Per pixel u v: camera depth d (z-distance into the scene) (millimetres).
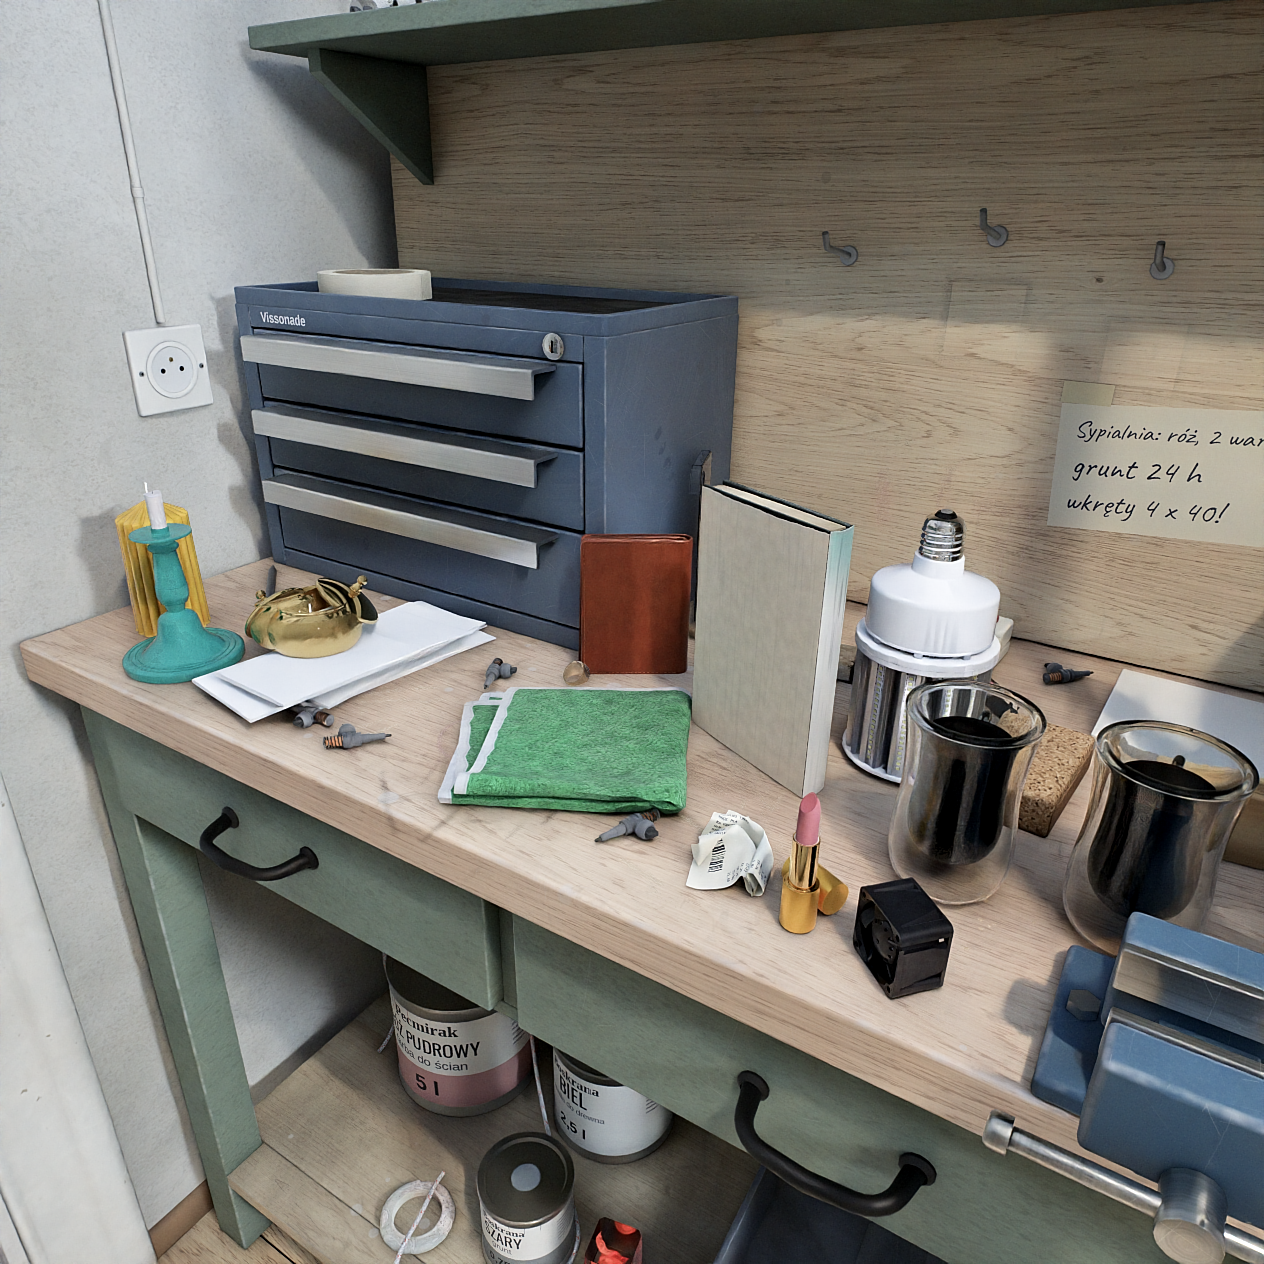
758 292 917
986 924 538
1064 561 850
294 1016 1345
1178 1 661
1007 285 797
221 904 1183
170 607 810
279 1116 1231
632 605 796
